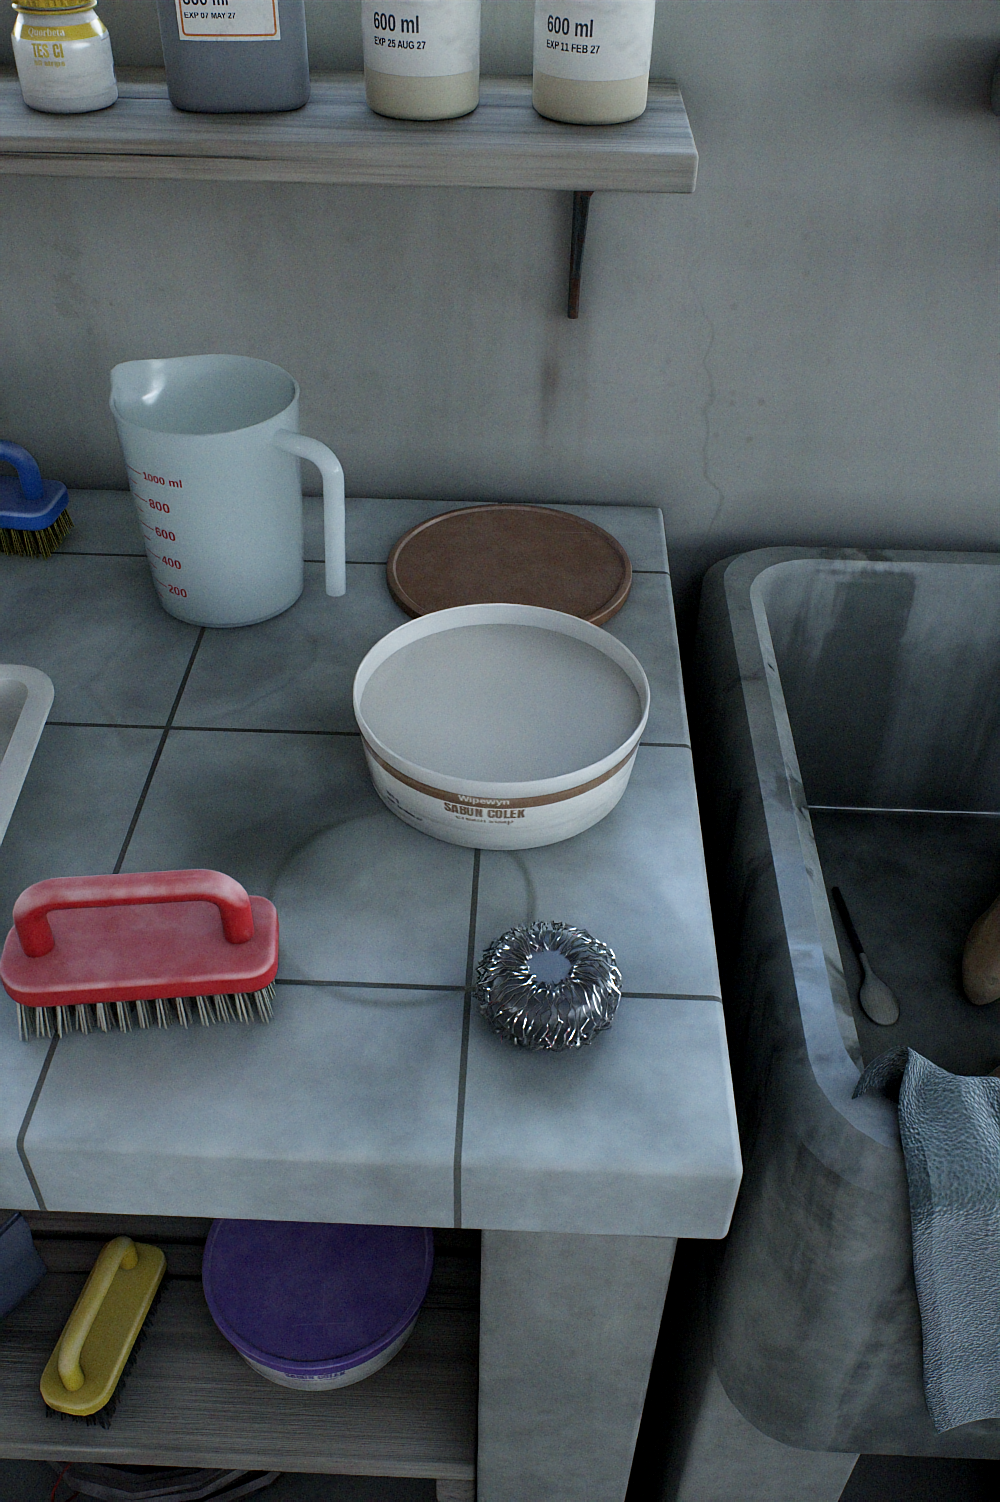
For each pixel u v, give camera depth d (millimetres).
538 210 914
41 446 1046
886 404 996
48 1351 1017
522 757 740
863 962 1027
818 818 1164
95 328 982
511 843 738
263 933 641
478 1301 1053
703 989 669
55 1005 622
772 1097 682
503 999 628
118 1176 609
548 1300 770
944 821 1163
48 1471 1254
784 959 715
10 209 927
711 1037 646
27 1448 965
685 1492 969
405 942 690
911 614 1039
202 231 932
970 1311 672
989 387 985
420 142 734
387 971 675
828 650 1064
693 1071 630
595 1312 777
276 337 981
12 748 760
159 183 912
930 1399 727
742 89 859
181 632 903
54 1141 597
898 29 835
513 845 740
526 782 702
